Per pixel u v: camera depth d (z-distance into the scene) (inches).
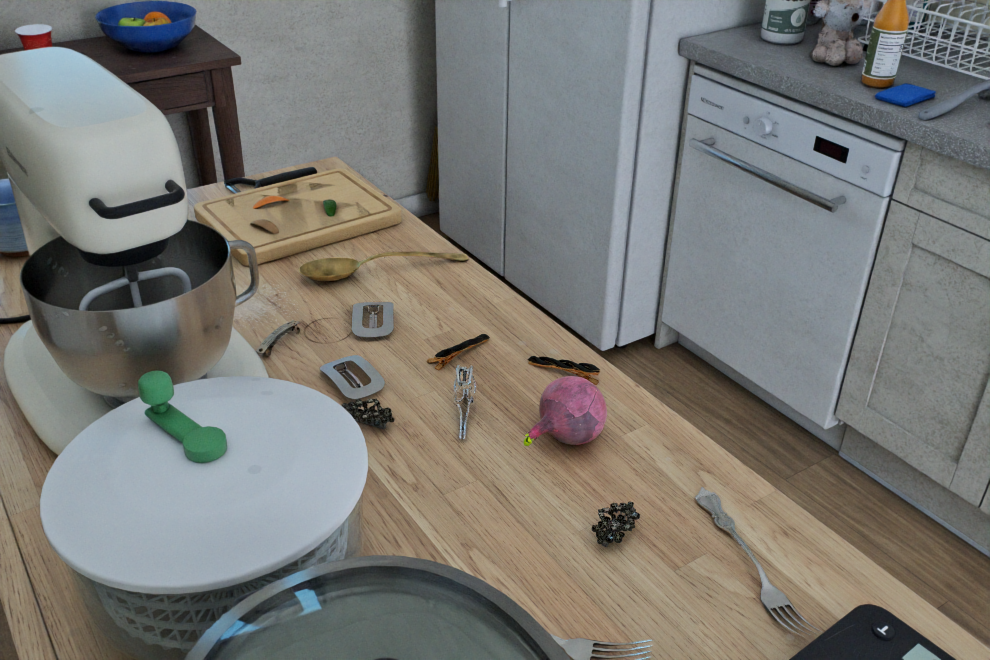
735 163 88.77
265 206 57.73
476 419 42.13
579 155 100.46
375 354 46.25
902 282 81.18
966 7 93.22
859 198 81.34
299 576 24.81
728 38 91.92
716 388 105.17
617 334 108.61
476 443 40.75
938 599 80.62
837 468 94.33
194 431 31.10
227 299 38.54
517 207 113.67
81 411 39.91
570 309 110.58
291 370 45.03
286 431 31.99
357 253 54.77
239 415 32.65
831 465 94.69
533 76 103.18
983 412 78.06
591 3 91.80
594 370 44.13
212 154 114.21
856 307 85.09
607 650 31.66
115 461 30.62
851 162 80.76
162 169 34.67
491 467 39.47
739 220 93.80
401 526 36.56
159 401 31.44
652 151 97.23
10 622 32.58
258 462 30.64
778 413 101.58
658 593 33.98
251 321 48.56
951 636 32.64
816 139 83.04
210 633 23.28
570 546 35.81
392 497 37.89
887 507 89.82
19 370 42.47
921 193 76.86
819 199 82.02
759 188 90.40
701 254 99.80
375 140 129.92
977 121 73.94
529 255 114.59
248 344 44.78
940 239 76.66
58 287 40.32
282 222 55.99
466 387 41.00
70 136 33.08
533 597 33.74
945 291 78.02
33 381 41.68
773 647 32.11
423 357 46.09
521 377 44.83
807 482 92.54
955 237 75.51
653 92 93.48
